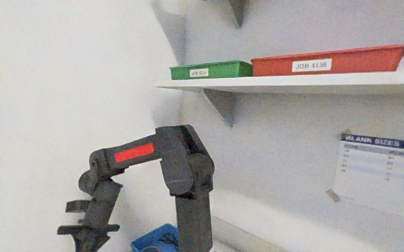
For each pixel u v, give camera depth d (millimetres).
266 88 468
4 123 448
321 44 530
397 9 437
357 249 516
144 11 670
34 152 497
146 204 793
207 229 370
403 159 449
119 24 613
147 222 810
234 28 684
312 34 541
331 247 552
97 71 583
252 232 701
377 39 461
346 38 497
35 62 474
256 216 686
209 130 784
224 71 496
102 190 490
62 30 505
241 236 709
